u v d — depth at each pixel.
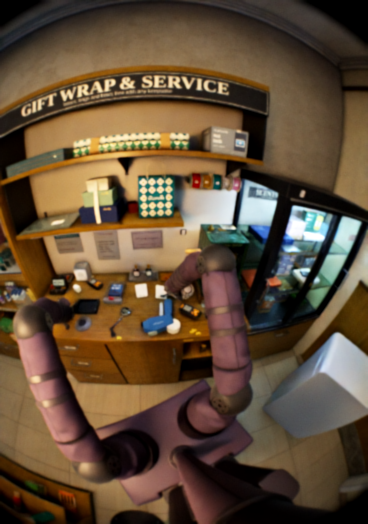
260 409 1.109
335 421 0.485
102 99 0.437
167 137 0.603
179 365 1.061
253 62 0.479
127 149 0.605
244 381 0.327
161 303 0.967
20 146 0.584
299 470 0.497
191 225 1.071
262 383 1.319
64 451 0.168
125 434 0.345
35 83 0.411
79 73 0.466
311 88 0.514
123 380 1.188
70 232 0.752
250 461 0.724
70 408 0.231
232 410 0.314
